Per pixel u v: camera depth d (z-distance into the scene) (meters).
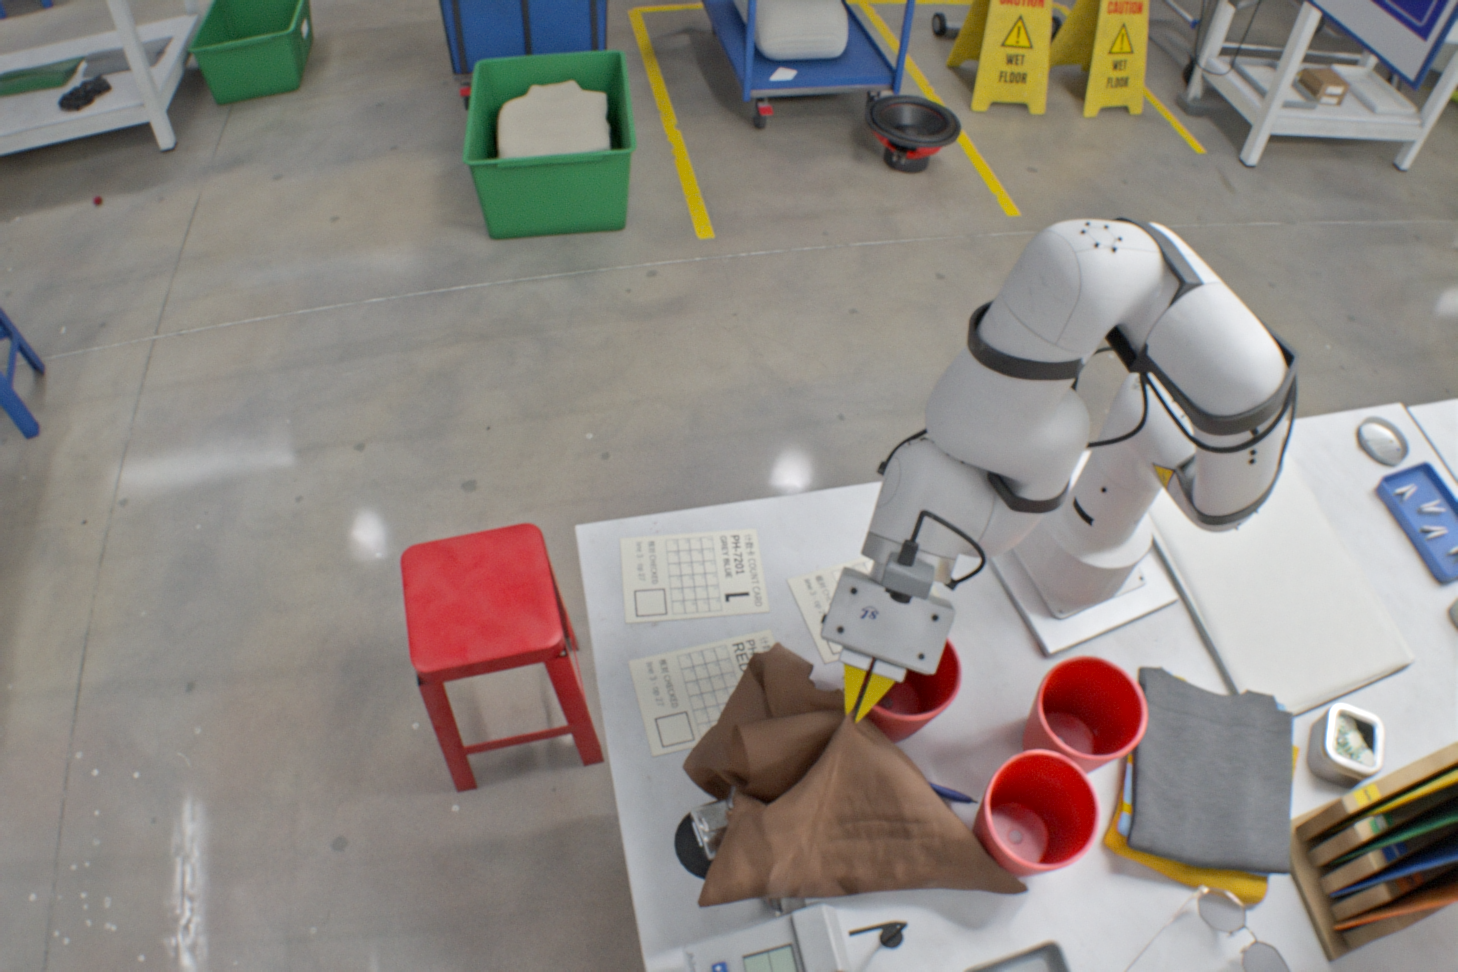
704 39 3.545
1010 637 0.963
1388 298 2.804
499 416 2.310
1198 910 0.778
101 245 2.719
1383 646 0.943
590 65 2.890
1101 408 2.404
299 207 2.824
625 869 1.660
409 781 1.740
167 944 1.493
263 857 1.620
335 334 2.472
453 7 2.833
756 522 1.042
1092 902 0.791
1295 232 2.989
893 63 3.491
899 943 0.768
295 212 2.808
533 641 1.431
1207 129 3.380
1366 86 3.318
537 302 2.564
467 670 1.423
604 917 1.603
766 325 2.536
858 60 3.166
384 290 2.583
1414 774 0.757
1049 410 0.658
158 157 3.029
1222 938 0.763
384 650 1.910
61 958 1.448
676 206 2.847
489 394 2.353
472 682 1.878
